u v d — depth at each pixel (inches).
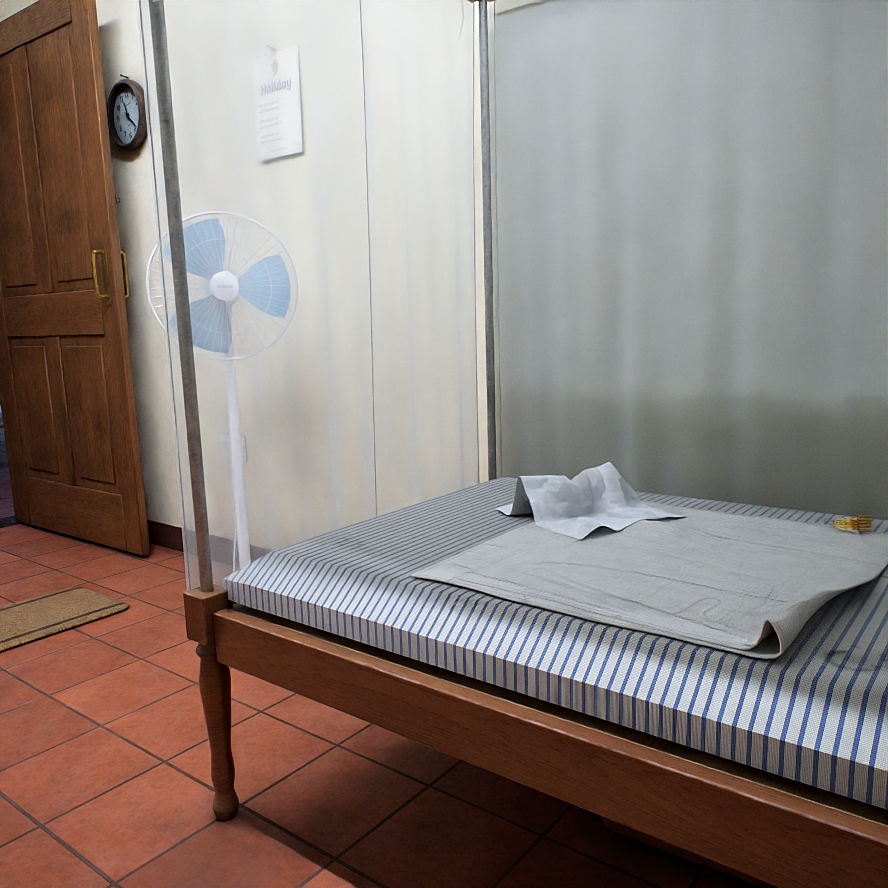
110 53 112.47
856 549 48.10
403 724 42.22
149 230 113.27
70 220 115.53
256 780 59.82
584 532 52.37
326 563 49.44
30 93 116.79
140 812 56.32
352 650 45.33
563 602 40.66
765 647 34.51
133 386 114.31
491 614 41.17
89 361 118.48
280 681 48.49
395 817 54.85
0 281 131.70
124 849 52.37
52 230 119.03
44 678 78.50
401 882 48.50
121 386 113.99
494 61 72.90
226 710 53.90
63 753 64.49
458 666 40.89
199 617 51.89
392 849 51.55
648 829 33.73
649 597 41.10
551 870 49.14
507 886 47.88
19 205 123.87
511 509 60.36
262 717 69.37
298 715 69.52
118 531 120.93
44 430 130.49
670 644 35.72
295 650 47.07
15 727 68.97
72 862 51.26
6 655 84.37
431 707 40.71
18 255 126.57
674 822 32.89
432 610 43.08
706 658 34.46
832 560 46.16
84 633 89.80
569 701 36.87
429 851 51.24
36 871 50.51
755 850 30.84
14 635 88.29
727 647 34.71
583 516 57.78
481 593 43.16
